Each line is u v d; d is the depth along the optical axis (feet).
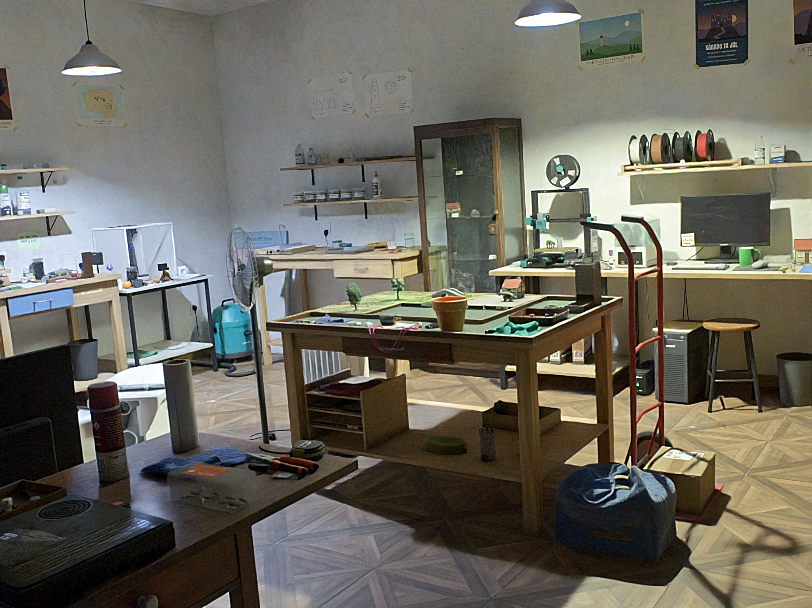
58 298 17.113
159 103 21.486
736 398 15.523
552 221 17.040
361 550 10.270
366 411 11.806
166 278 19.877
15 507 5.552
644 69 16.515
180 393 6.711
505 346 9.953
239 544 5.530
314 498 12.075
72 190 19.483
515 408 12.906
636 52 16.543
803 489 11.113
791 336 15.777
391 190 20.427
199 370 21.175
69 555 4.500
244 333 21.667
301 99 21.544
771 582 8.757
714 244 15.788
